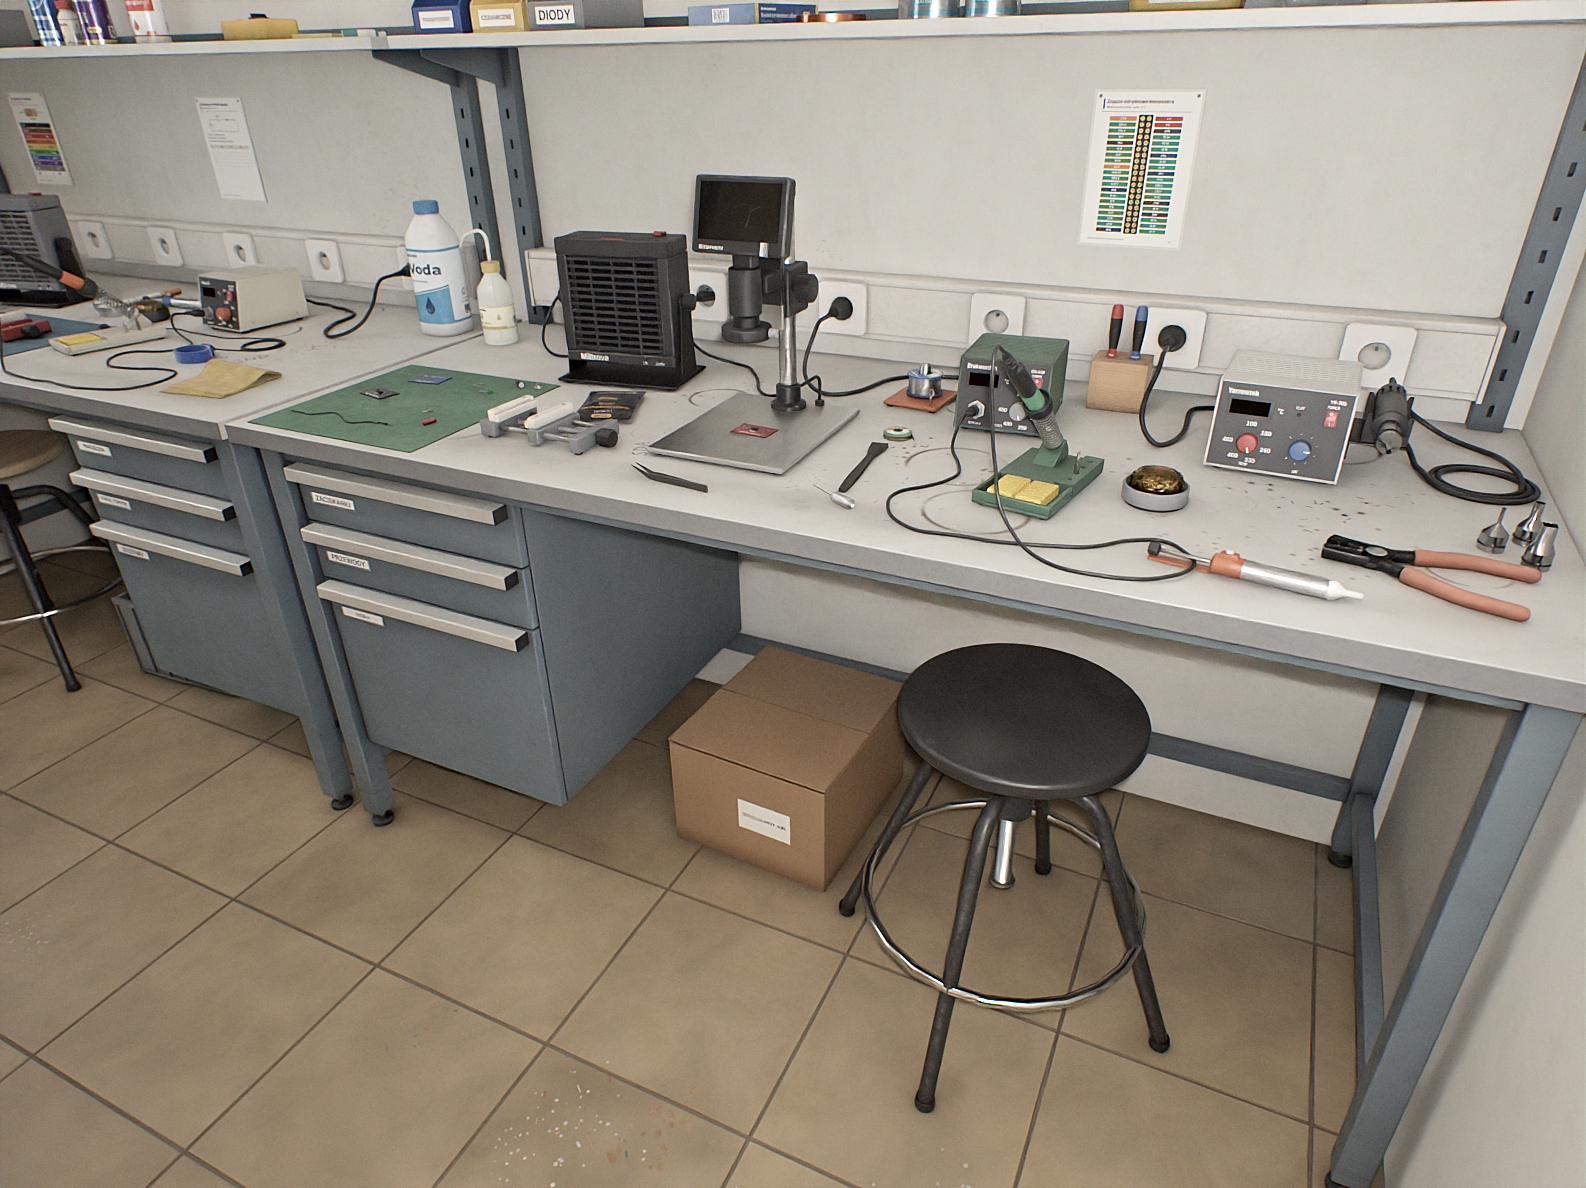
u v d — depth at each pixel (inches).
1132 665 69.13
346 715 67.08
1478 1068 39.27
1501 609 35.39
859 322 63.84
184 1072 54.62
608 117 68.14
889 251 63.69
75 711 85.36
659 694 70.59
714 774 65.73
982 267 61.57
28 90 92.71
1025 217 59.17
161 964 61.21
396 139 76.76
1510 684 32.89
